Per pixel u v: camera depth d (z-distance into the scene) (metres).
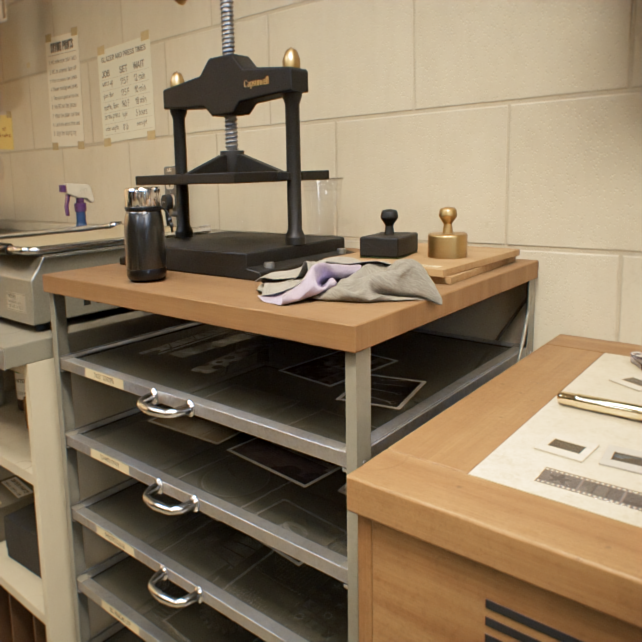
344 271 0.851
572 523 0.519
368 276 0.804
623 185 1.019
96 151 2.010
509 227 1.152
